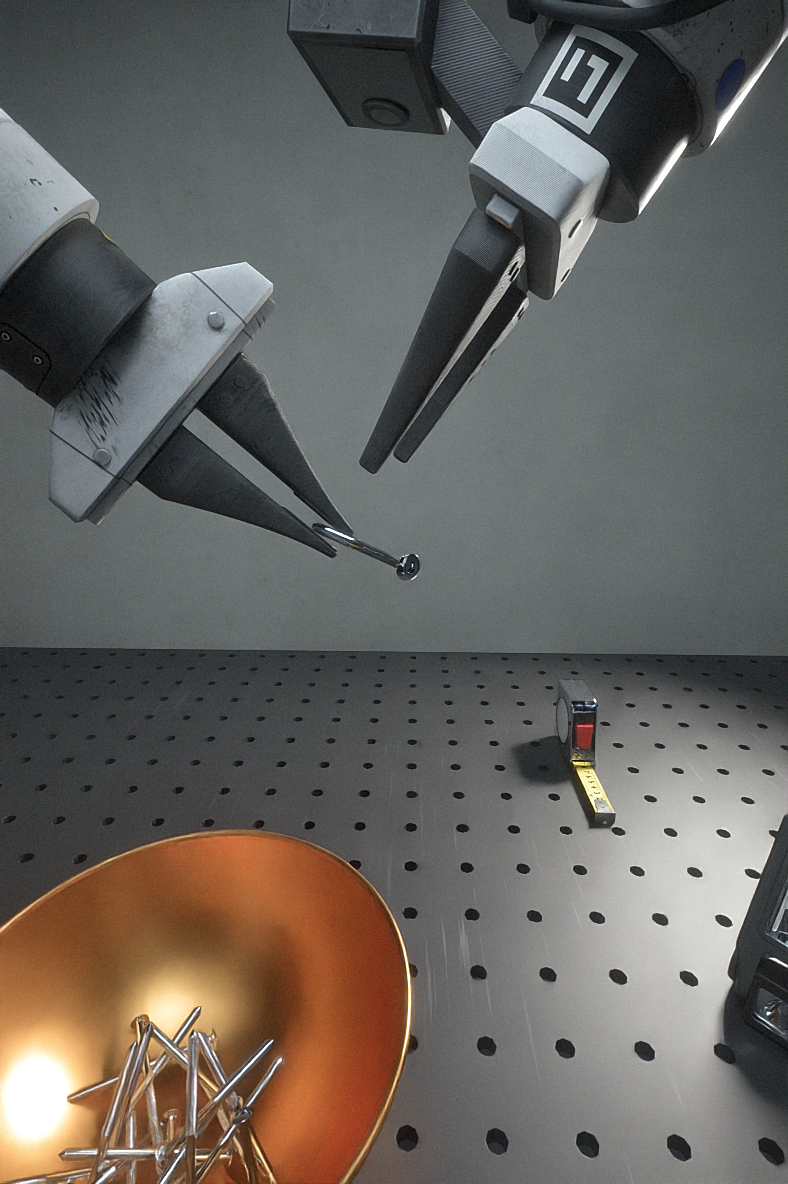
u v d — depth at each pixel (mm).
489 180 168
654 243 924
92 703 818
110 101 869
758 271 935
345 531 283
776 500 1046
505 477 1036
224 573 1091
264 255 931
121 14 838
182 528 1065
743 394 992
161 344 216
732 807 603
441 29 198
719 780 647
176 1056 319
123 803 610
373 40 188
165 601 1108
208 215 914
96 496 222
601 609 1110
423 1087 354
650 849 546
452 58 200
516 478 1036
